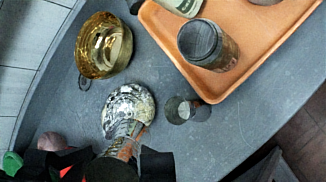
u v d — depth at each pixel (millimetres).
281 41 344
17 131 654
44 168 126
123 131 236
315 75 340
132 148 205
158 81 486
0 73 490
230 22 415
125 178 211
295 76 358
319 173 887
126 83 526
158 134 479
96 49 568
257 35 391
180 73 462
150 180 120
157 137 479
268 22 381
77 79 611
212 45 300
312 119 936
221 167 411
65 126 630
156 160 130
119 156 175
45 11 475
